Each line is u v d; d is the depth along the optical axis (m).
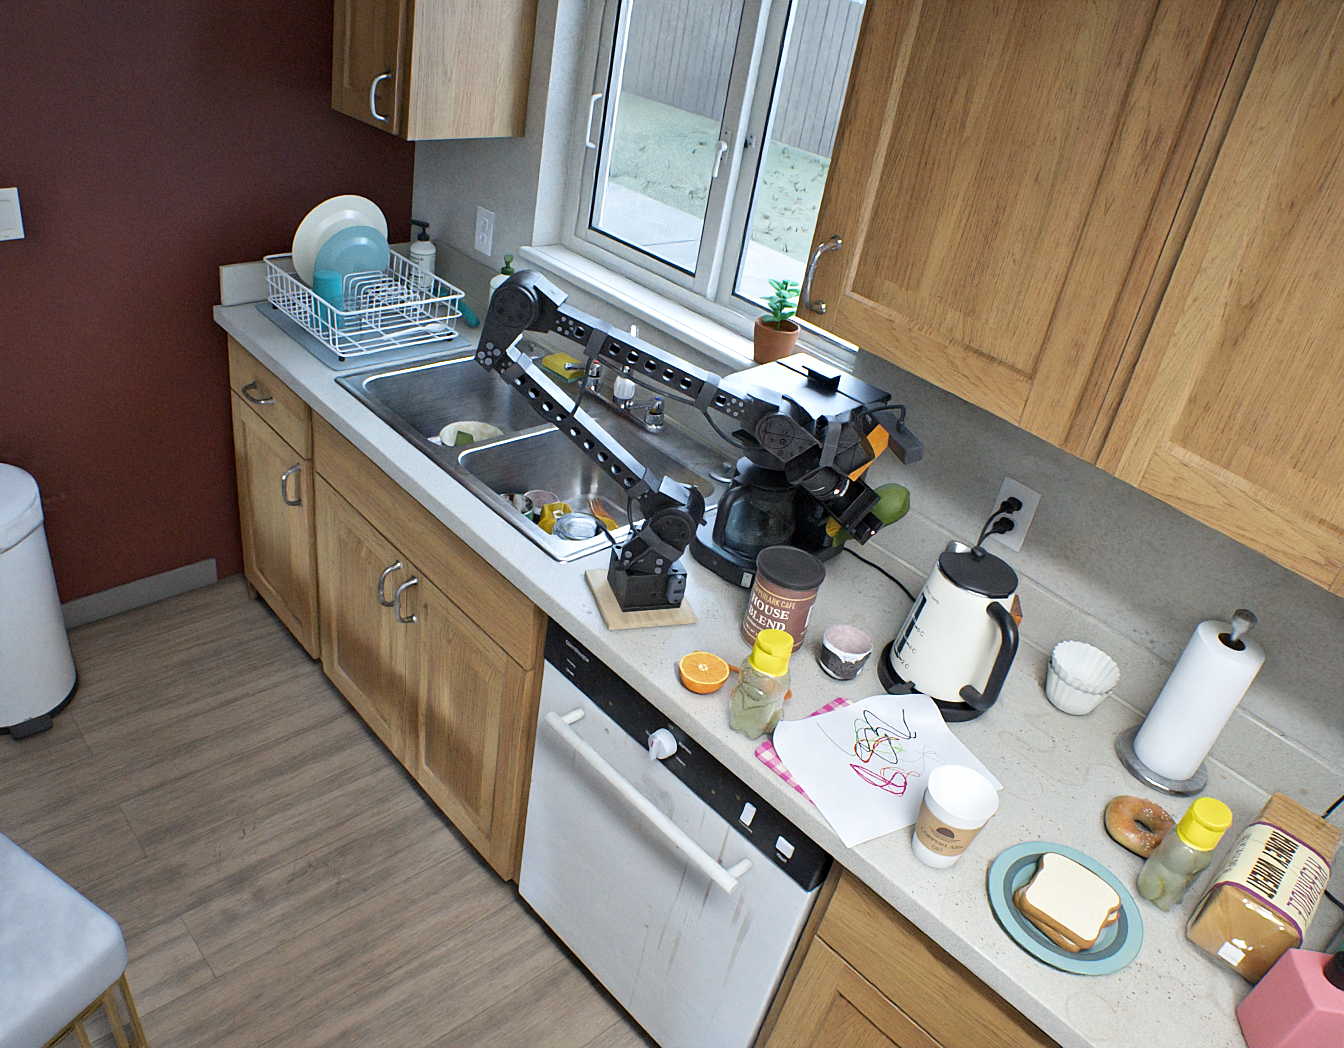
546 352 2.342
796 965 1.423
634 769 1.563
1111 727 1.482
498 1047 1.827
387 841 2.197
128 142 2.102
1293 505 0.997
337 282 2.177
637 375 2.183
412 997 1.885
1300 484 0.984
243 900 1.999
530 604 1.640
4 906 1.383
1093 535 1.525
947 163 1.178
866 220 1.294
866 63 1.215
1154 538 1.451
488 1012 1.886
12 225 2.011
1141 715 1.517
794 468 1.398
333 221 2.274
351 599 2.201
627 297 2.152
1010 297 1.171
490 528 1.681
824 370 1.595
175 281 2.345
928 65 1.157
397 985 1.902
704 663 1.418
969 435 1.644
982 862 1.215
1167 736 1.358
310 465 2.199
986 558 1.410
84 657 2.509
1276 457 0.992
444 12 1.966
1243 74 0.924
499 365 1.393
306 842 2.154
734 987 1.533
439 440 2.239
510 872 2.021
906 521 1.764
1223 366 1.011
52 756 2.217
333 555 2.222
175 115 2.143
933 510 1.740
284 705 2.496
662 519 1.447
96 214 2.133
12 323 2.121
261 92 2.252
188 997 1.796
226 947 1.900
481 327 2.421
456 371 2.243
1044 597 1.598
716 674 1.401
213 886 2.013
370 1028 1.814
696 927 1.562
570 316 1.336
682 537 1.454
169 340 2.411
